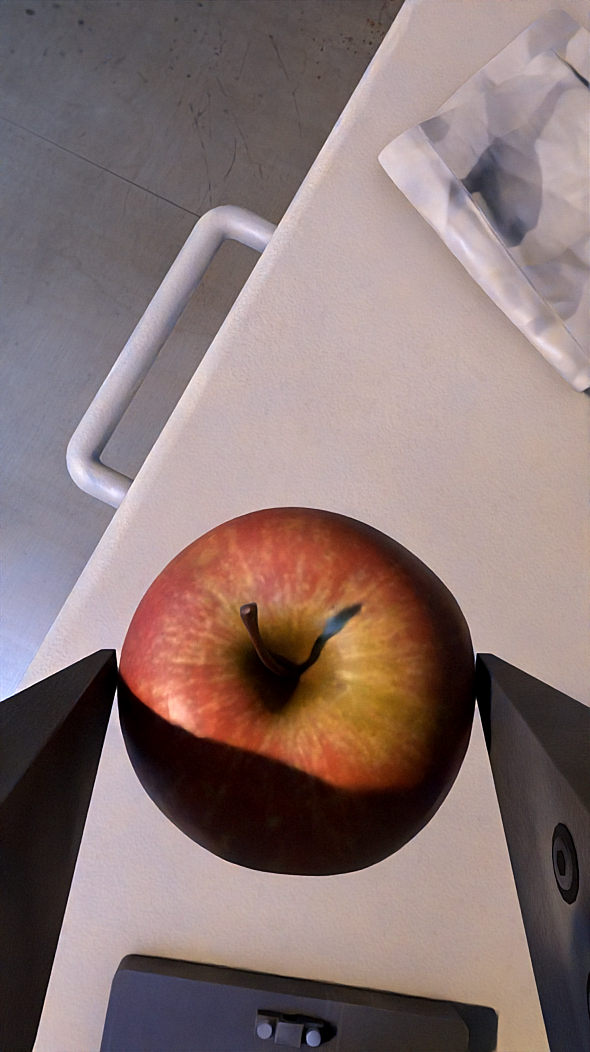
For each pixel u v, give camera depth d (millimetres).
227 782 107
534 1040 318
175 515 346
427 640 112
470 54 386
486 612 344
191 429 352
